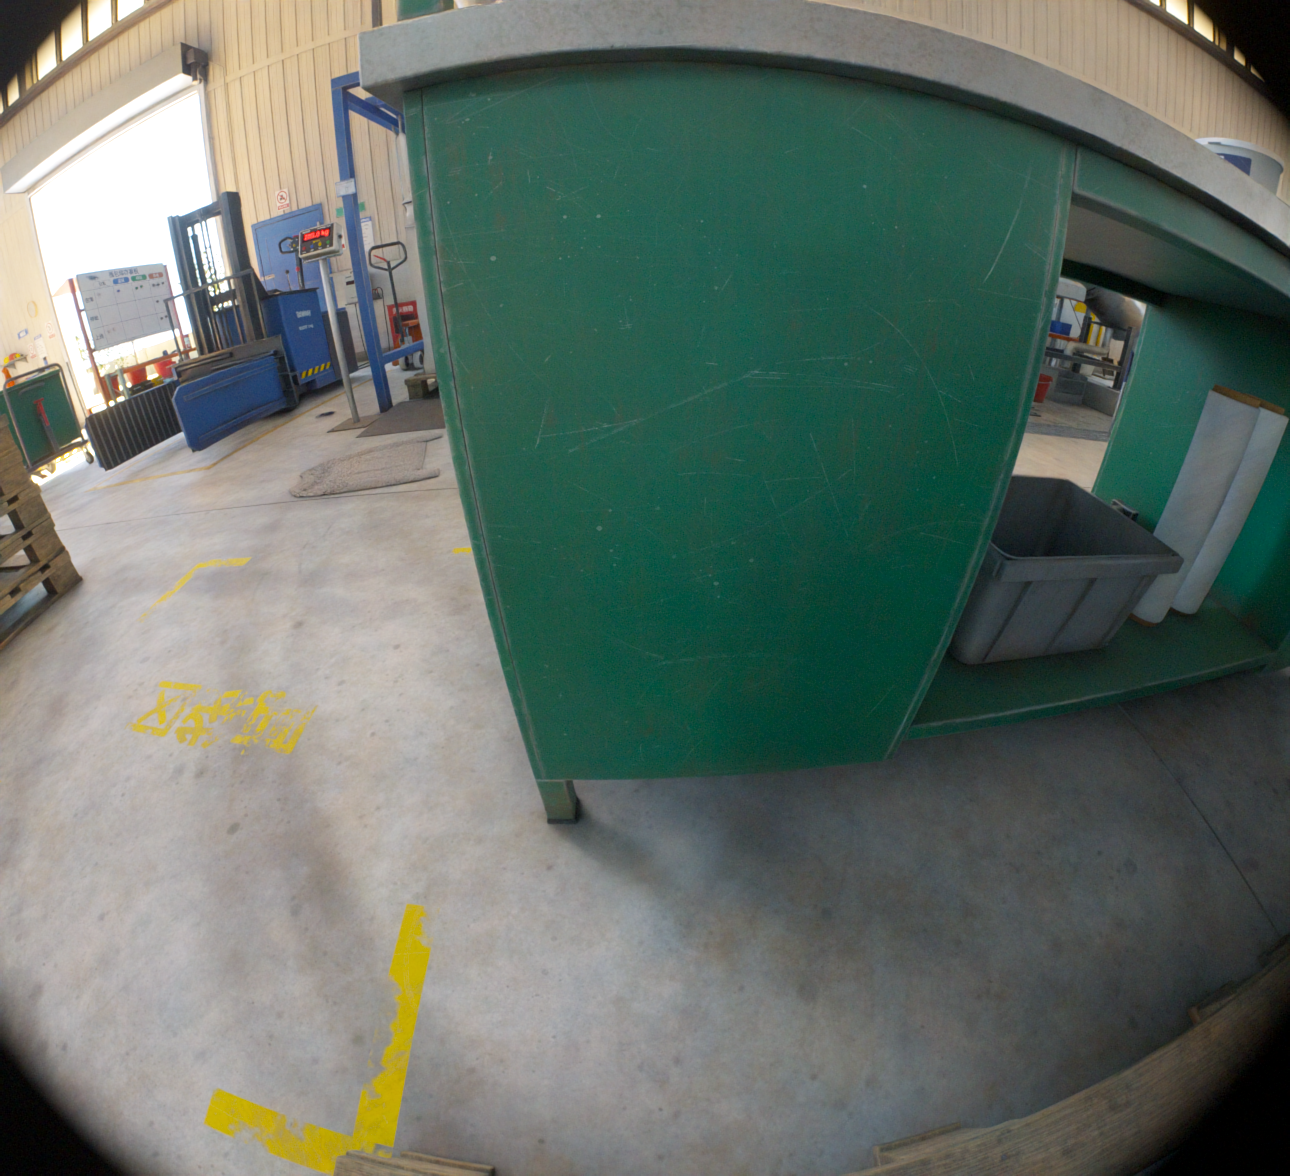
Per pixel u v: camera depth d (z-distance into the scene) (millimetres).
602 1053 401
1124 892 449
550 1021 431
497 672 924
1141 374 862
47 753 642
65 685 818
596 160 247
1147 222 231
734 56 202
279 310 3040
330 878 559
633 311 302
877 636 462
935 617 450
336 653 968
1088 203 243
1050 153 218
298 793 672
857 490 374
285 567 1282
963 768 684
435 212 260
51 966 327
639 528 393
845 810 651
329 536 1435
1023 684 587
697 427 347
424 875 580
